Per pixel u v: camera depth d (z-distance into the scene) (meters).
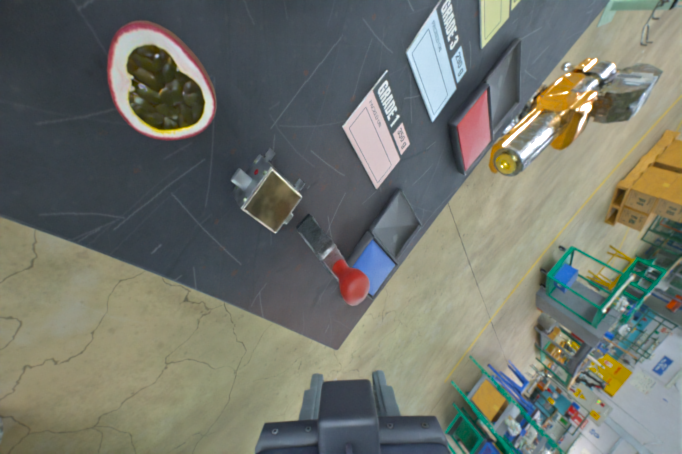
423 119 0.412
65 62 0.194
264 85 0.266
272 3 0.243
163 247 0.276
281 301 0.401
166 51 0.192
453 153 0.492
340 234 0.414
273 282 0.377
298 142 0.310
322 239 0.327
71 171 0.217
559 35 0.518
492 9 0.394
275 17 0.248
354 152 0.363
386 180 0.422
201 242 0.295
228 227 0.305
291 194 0.296
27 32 0.183
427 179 0.481
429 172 0.476
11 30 0.180
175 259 0.287
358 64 0.313
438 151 0.465
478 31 0.400
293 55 0.270
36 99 0.195
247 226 0.318
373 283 0.495
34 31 0.184
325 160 0.342
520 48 0.457
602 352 7.499
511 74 0.483
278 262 0.367
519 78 0.492
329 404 0.162
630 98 1.921
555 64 0.554
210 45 0.231
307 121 0.306
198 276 0.310
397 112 0.373
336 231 0.406
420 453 0.159
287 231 0.354
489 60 0.440
